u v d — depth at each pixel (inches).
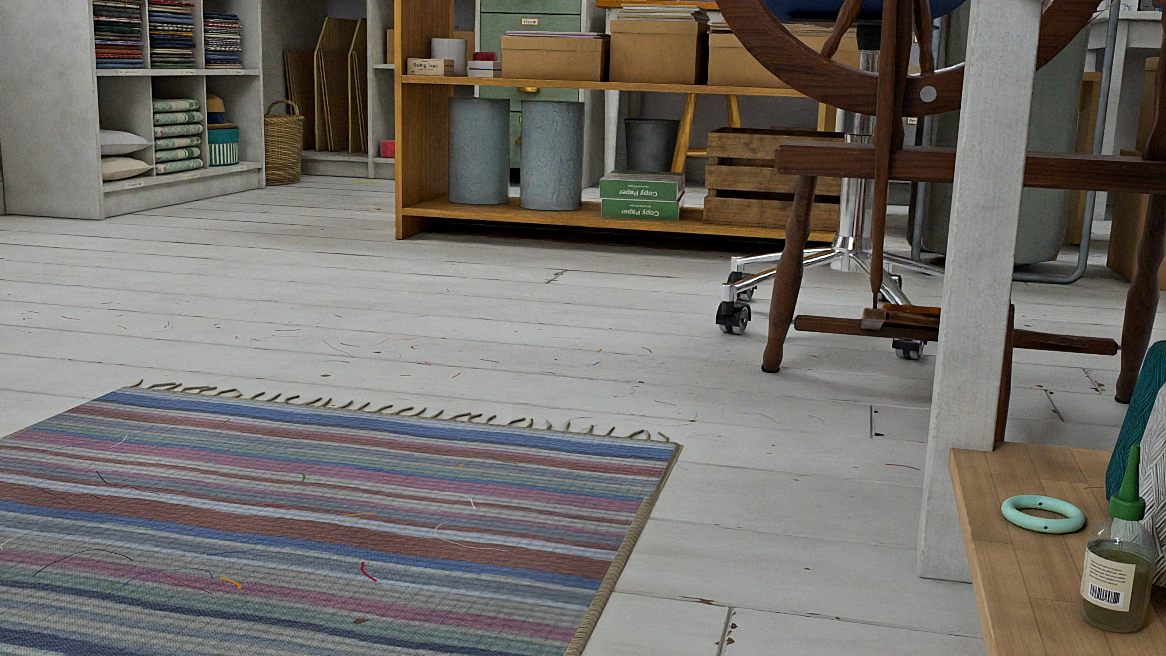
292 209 150.55
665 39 119.07
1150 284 65.74
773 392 72.13
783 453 60.72
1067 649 29.14
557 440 61.08
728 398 70.54
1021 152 41.94
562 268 113.31
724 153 119.86
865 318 62.21
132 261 109.96
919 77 61.95
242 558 45.52
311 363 75.51
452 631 40.28
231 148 164.44
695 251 126.49
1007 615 30.90
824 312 96.63
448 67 124.18
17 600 41.42
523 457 58.30
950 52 114.44
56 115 133.87
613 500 52.94
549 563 46.03
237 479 53.99
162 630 39.64
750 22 63.33
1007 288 43.04
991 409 44.10
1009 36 41.22
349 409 65.24
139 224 133.53
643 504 52.54
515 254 120.66
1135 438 36.74
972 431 44.44
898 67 60.22
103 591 42.34
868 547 49.01
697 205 168.64
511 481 54.92
